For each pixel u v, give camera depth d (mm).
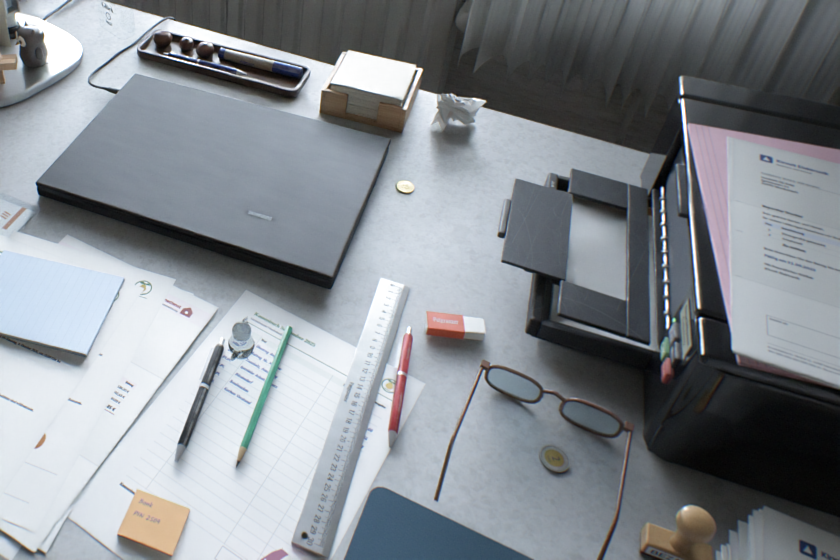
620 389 783
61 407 761
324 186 974
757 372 624
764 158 809
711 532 617
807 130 859
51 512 685
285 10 1875
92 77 1200
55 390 776
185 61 1207
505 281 889
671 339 715
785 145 832
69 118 1120
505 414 761
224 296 871
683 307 712
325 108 1122
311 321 845
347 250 916
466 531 672
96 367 797
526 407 767
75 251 919
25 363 800
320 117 1123
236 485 705
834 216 744
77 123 1111
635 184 1015
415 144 1076
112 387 779
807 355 624
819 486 666
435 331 827
